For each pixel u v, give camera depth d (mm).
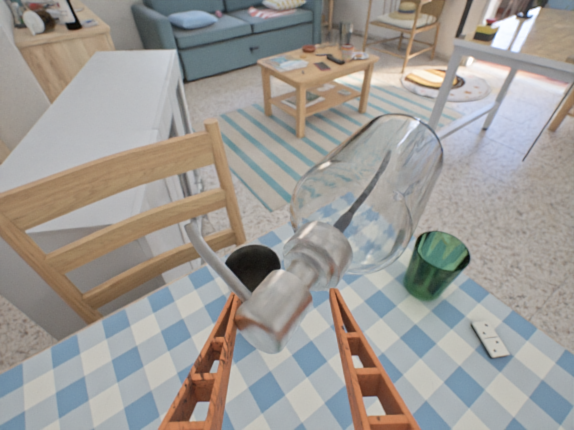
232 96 2801
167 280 769
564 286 1289
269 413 360
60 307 740
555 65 1123
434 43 3191
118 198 637
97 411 368
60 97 982
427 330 426
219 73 3236
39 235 571
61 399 379
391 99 2632
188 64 2914
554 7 1675
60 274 541
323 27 4437
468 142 2112
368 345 106
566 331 1152
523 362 391
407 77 2956
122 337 433
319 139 2199
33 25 1478
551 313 1205
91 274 676
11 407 374
